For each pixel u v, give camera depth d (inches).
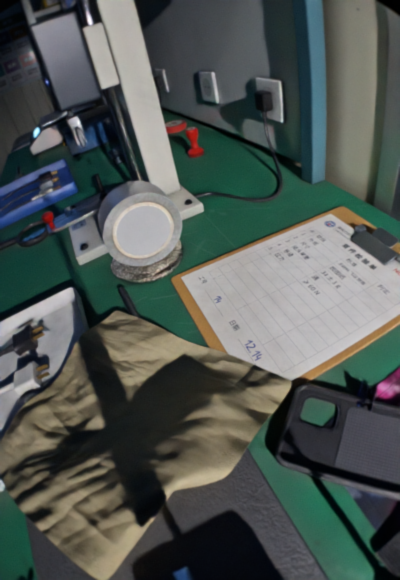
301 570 6.54
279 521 7.59
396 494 8.12
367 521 8.11
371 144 17.93
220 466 8.72
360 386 11.04
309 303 14.68
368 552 7.44
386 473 8.91
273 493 8.20
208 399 10.65
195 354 13.97
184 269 18.22
